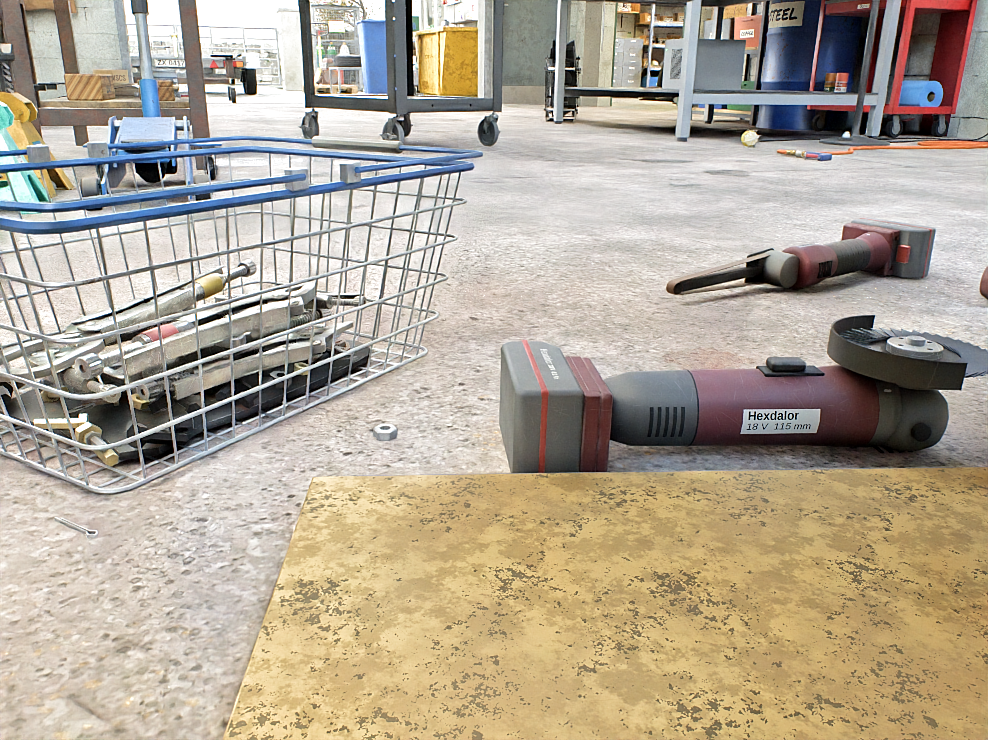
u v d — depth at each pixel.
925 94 4.565
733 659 0.390
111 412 0.669
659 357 0.867
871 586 0.449
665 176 2.526
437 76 10.750
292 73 16.682
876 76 4.267
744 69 6.433
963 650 0.399
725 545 0.487
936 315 1.041
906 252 1.216
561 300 1.085
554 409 0.564
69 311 1.002
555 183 2.315
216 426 0.662
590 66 9.146
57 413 0.665
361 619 0.415
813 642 0.403
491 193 2.093
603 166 2.794
